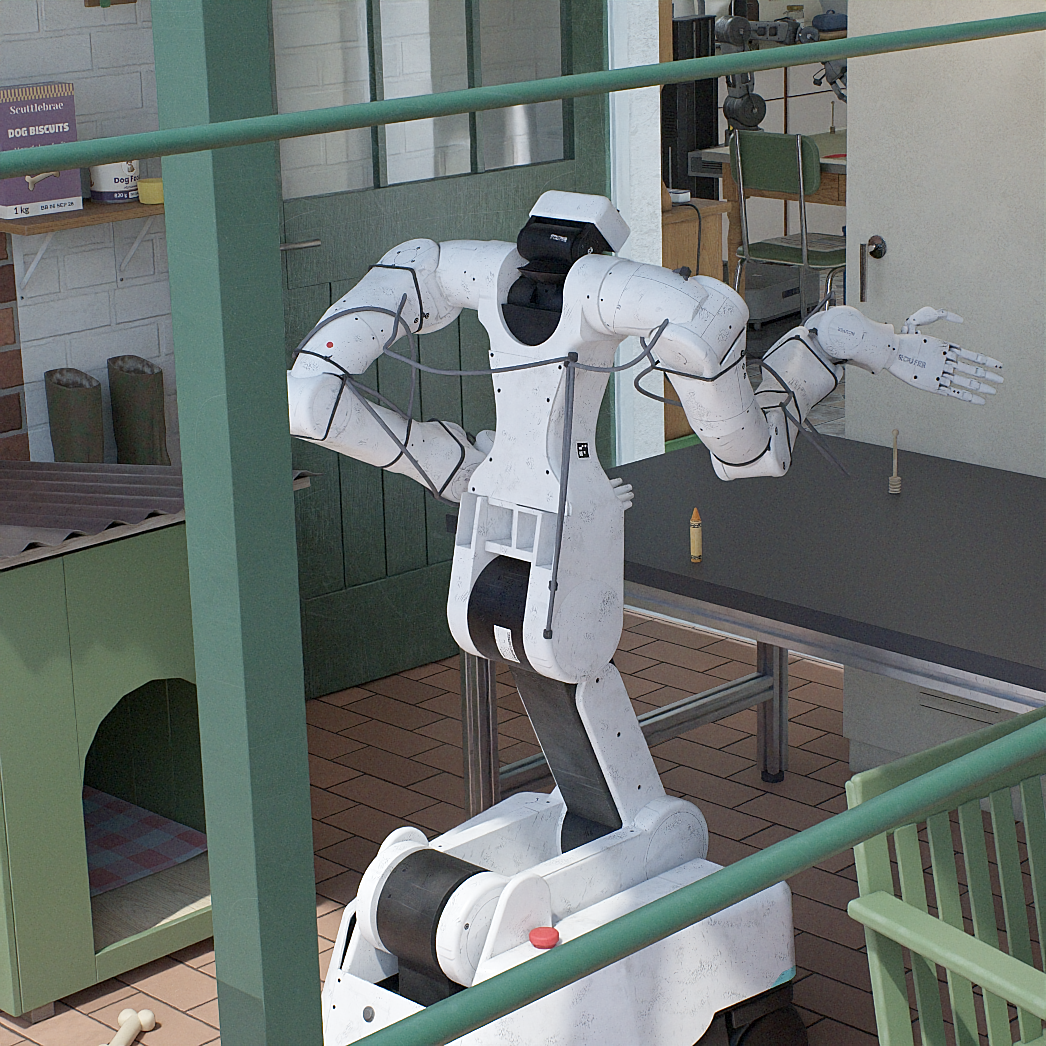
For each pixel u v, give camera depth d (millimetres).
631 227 5918
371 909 3447
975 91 4404
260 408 2386
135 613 4019
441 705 5407
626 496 3804
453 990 3421
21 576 3850
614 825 3611
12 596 3844
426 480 3446
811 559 3936
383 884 3455
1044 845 3008
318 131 421
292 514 2438
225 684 2452
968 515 4150
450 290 3482
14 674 3872
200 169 2308
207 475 2400
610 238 3364
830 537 4050
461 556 3469
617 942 284
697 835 3660
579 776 3591
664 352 3257
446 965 3357
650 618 5943
